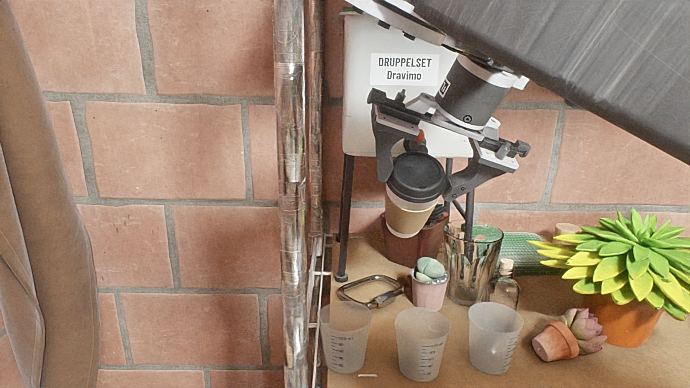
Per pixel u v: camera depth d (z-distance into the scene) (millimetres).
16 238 626
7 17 611
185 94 795
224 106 803
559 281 699
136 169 839
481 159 433
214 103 803
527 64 141
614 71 131
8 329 701
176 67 779
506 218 883
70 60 773
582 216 884
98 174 841
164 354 983
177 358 987
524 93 802
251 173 847
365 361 515
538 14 136
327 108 807
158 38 762
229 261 906
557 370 507
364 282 672
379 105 415
